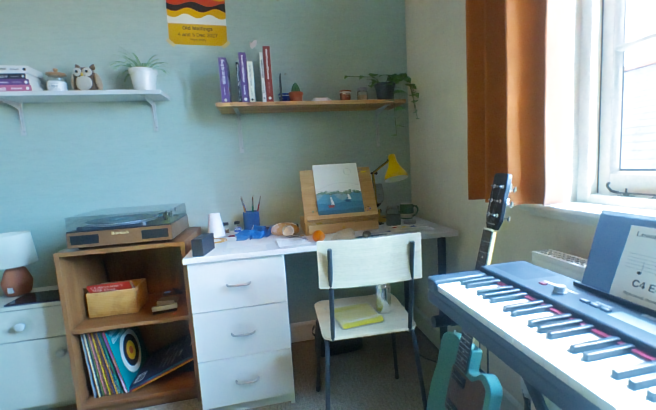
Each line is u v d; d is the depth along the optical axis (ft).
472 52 4.186
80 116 6.137
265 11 6.583
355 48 7.000
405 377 5.933
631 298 2.199
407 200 7.567
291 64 6.778
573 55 3.697
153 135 6.407
